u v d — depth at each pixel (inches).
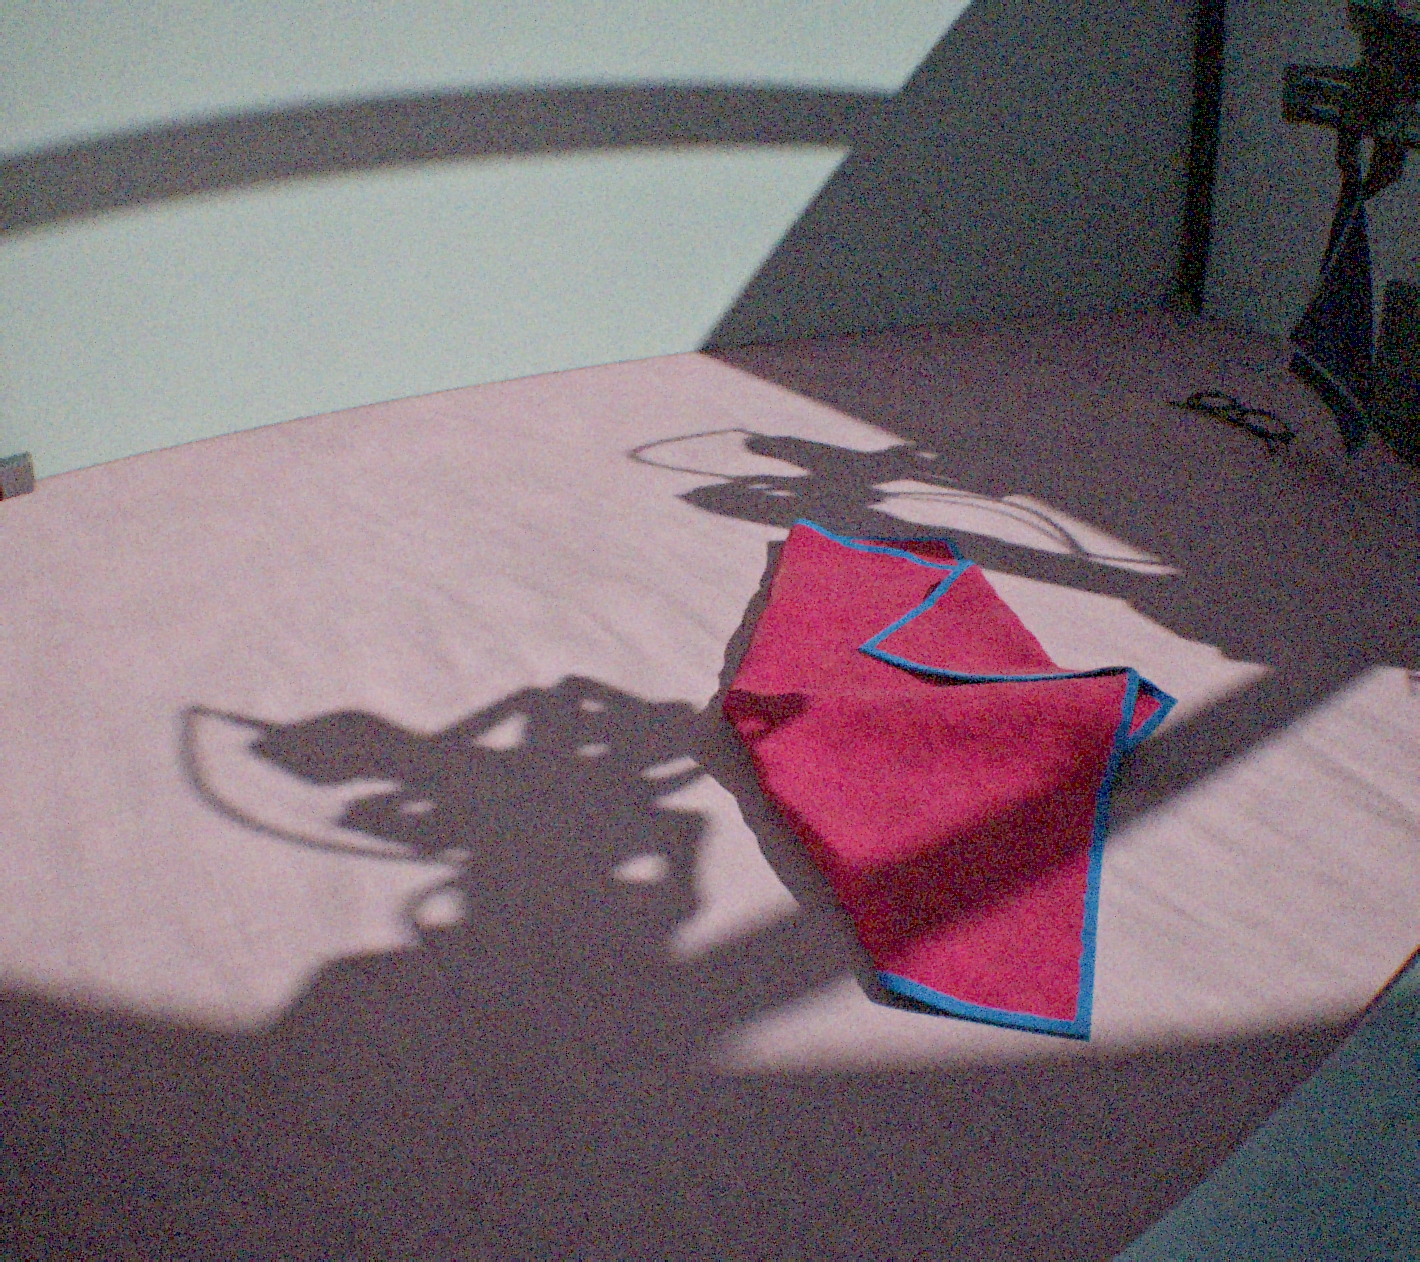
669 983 13.99
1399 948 13.85
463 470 30.41
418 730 19.05
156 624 22.23
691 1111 12.11
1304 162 48.20
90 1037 12.18
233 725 18.93
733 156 39.36
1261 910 14.91
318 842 16.21
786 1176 11.27
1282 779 17.89
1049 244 50.15
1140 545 26.89
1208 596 24.40
